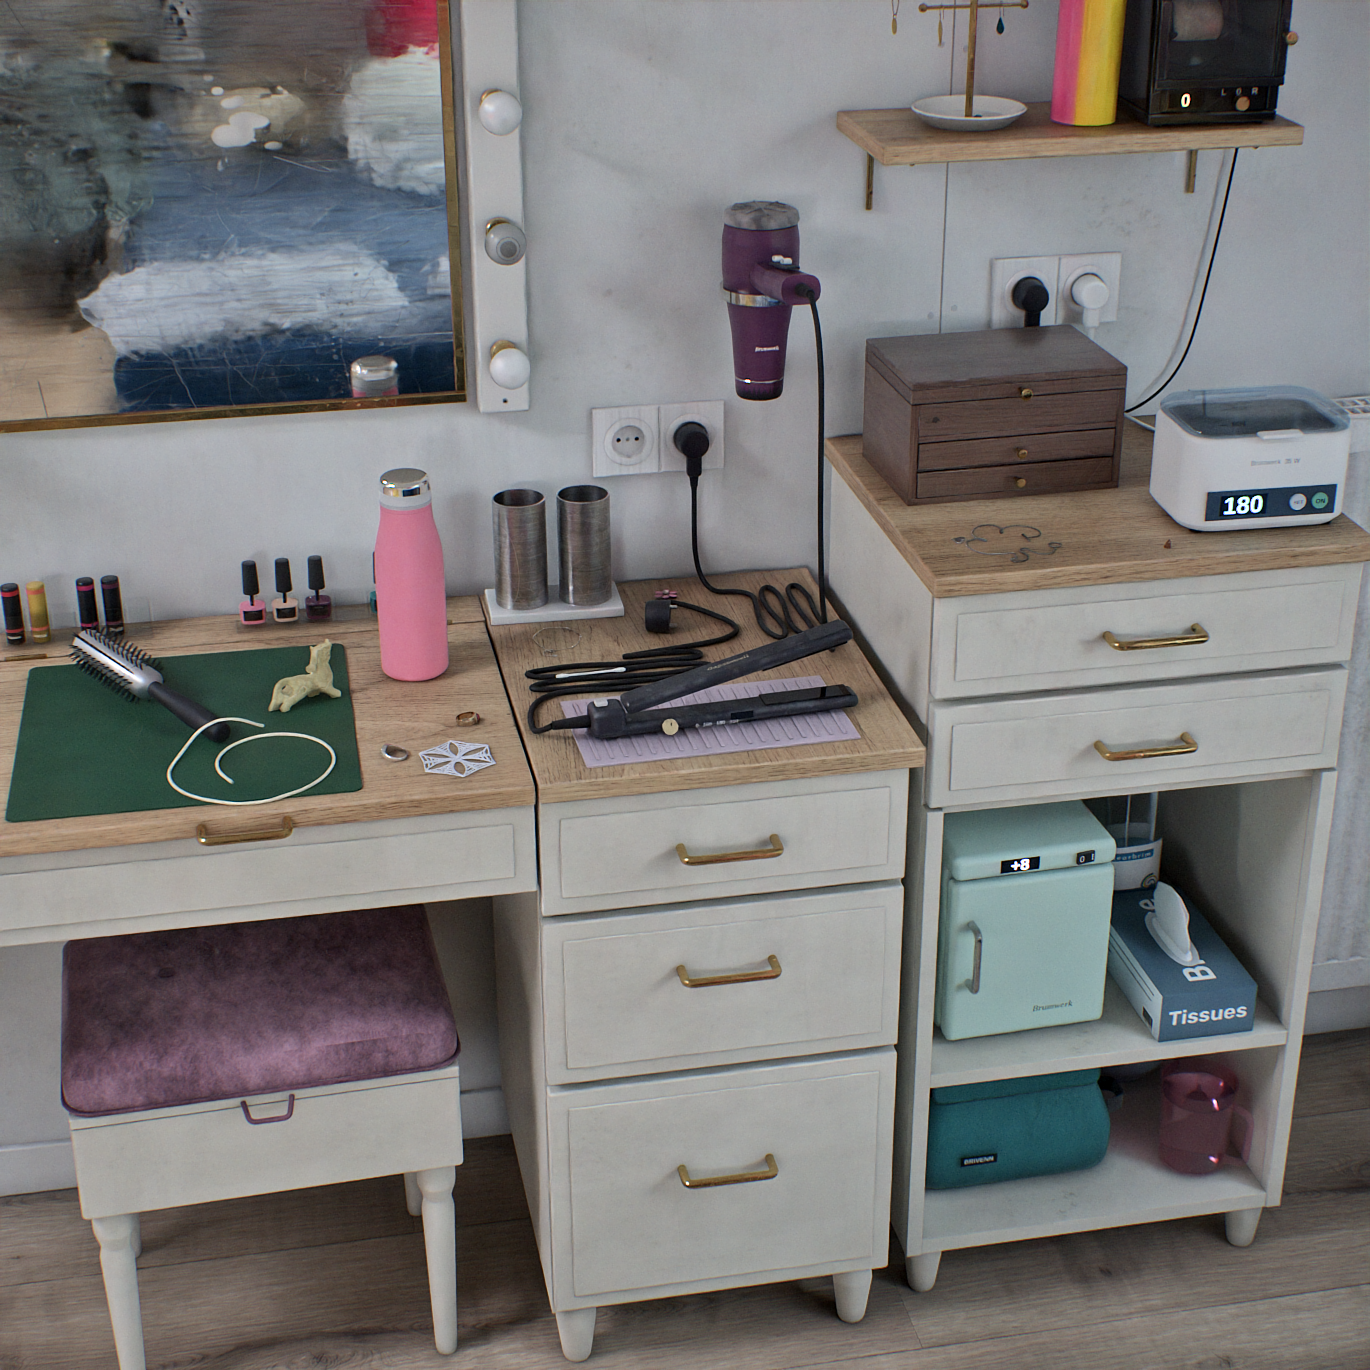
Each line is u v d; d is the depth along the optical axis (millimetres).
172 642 2521
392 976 2463
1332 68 2593
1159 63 2359
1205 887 2811
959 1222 2664
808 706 2335
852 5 2455
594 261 2516
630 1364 2581
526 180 2464
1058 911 2536
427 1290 2696
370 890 2238
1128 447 2609
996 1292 2689
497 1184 2876
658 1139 2433
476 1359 2590
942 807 2415
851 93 2495
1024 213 2592
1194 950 2652
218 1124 2378
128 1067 2332
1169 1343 2609
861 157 2527
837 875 2341
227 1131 2385
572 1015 2346
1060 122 2421
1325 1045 3145
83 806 2175
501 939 2736
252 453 2531
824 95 2490
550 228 2491
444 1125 2445
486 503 2610
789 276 2305
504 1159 2922
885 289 2597
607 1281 2500
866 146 2393
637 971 2339
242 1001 2417
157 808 2172
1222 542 2346
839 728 2316
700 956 2347
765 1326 2637
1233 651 2379
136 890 2187
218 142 2374
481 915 2837
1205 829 2795
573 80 2429
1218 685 2396
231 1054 2354
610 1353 2598
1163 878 2925
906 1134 2590
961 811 2578
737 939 2347
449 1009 2443
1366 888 2978
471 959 2861
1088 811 2579
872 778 2301
